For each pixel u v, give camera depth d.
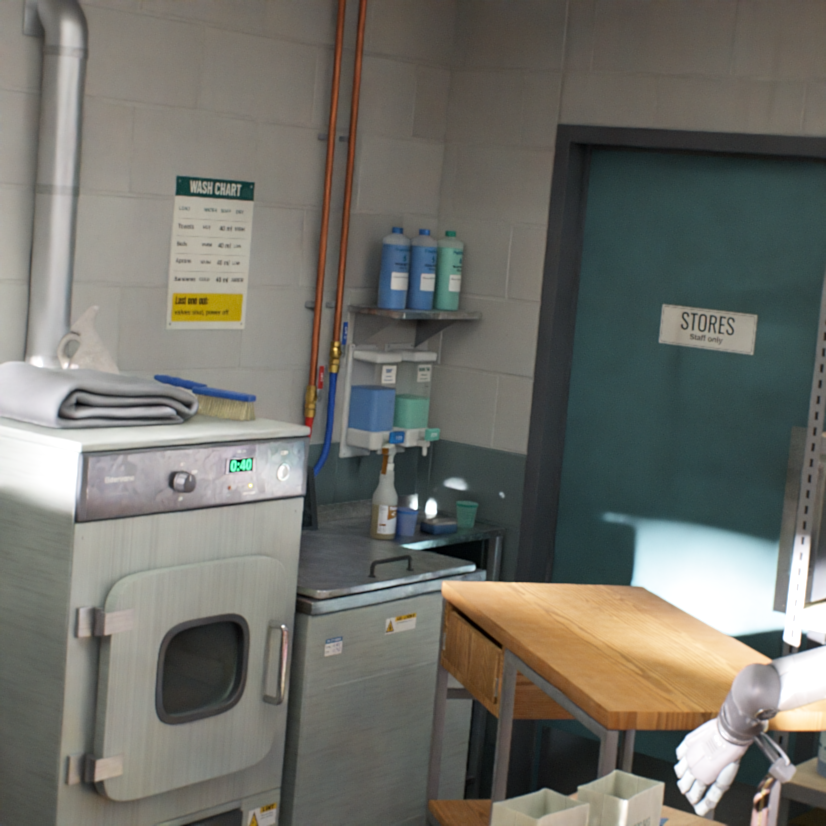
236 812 4.083
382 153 5.361
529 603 4.071
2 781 3.758
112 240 4.573
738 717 2.564
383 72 5.315
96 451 3.614
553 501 5.506
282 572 4.047
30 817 3.709
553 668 3.517
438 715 4.239
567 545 5.503
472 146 5.536
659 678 3.500
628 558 5.375
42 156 4.289
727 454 5.164
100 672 3.683
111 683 3.677
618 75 5.215
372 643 4.409
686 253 5.217
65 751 3.658
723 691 3.443
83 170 4.467
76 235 4.478
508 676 3.779
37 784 3.692
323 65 5.105
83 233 4.495
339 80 5.099
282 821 4.291
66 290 4.335
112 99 4.513
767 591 5.105
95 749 3.702
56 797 3.661
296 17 4.991
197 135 4.757
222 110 4.816
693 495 5.235
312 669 4.242
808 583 5.027
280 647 4.014
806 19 4.856
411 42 5.397
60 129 4.271
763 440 5.094
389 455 5.126
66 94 4.263
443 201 5.608
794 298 5.019
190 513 3.848
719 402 5.172
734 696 2.538
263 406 5.103
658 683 3.462
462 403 5.595
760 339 5.087
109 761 3.698
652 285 5.289
